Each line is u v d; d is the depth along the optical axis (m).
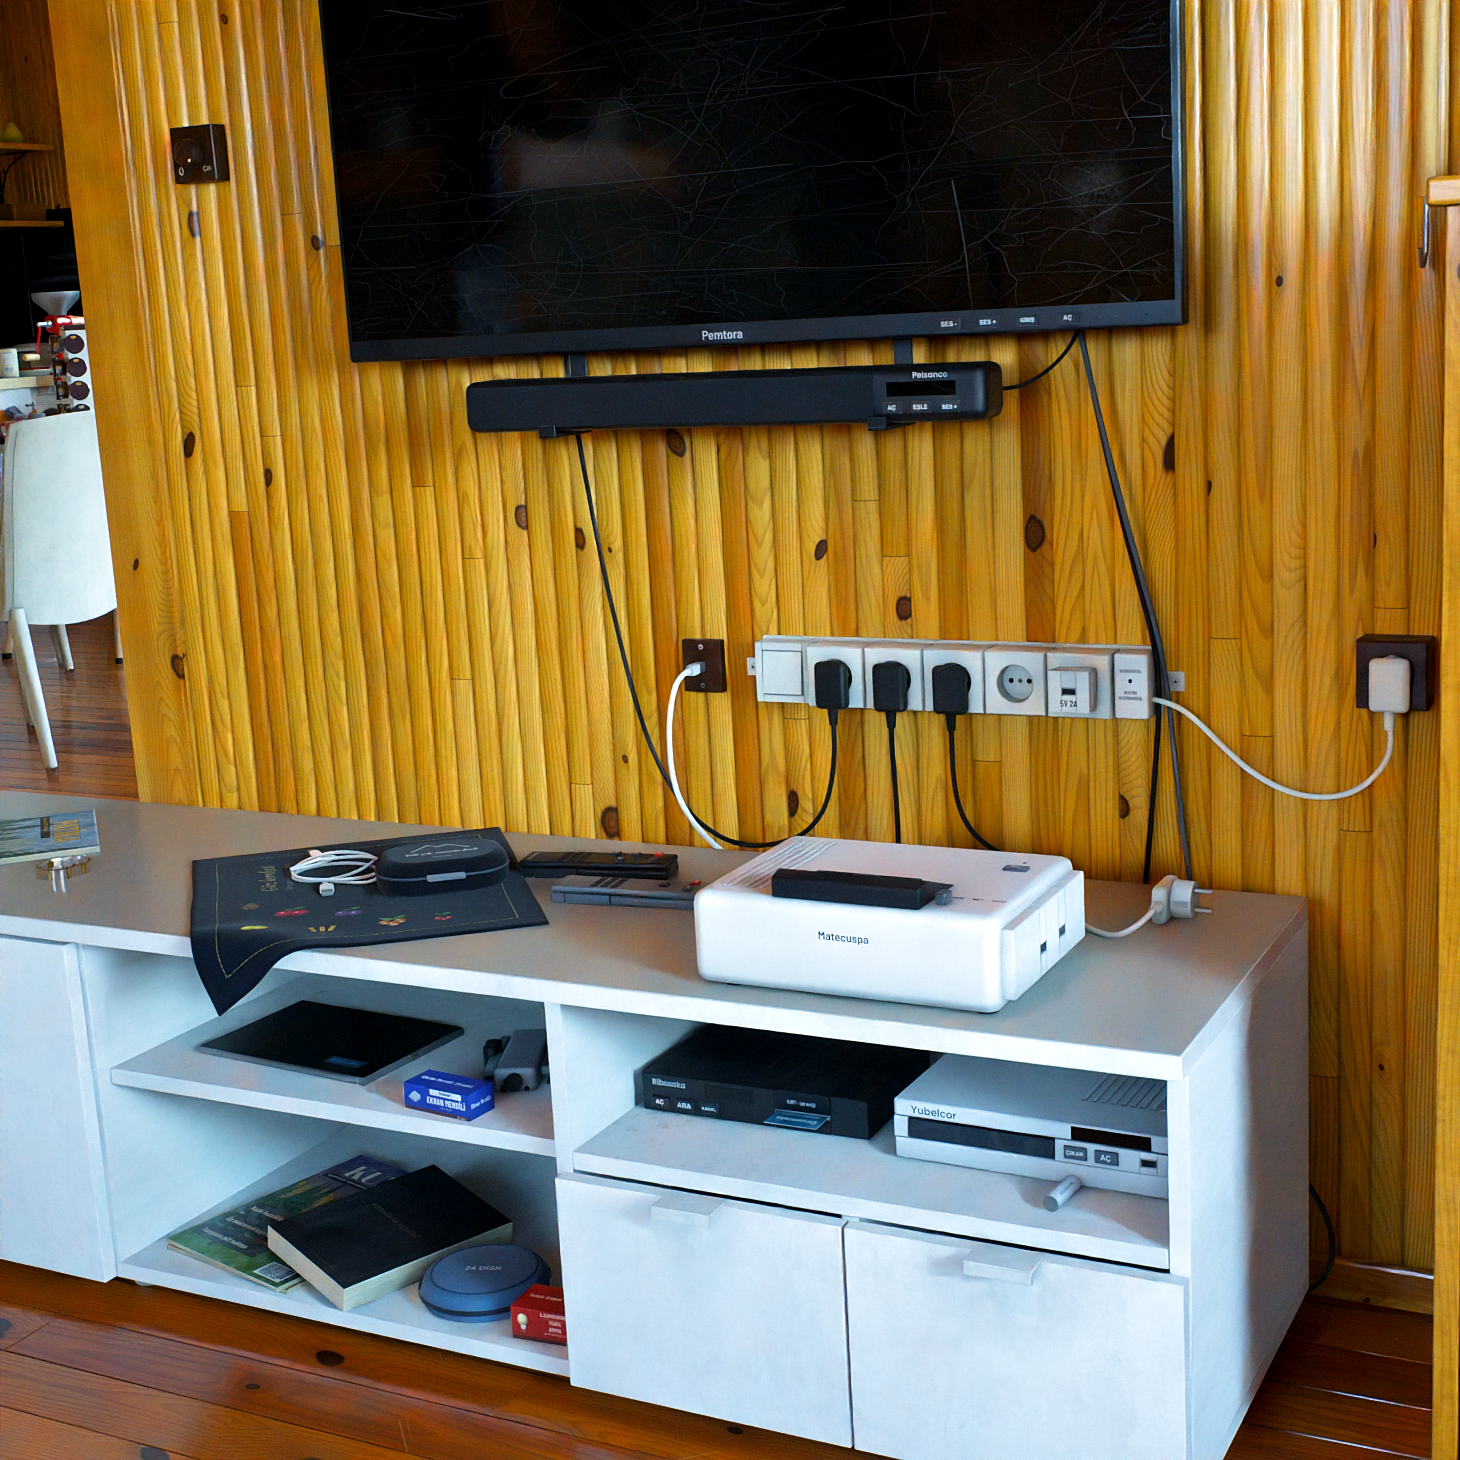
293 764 2.664
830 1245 1.824
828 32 2.015
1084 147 1.923
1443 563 1.538
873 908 1.769
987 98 1.956
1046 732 2.173
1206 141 1.979
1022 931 1.740
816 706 2.224
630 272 2.168
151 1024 2.307
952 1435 1.805
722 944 1.841
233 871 2.340
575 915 2.104
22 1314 2.269
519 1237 2.285
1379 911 2.049
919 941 1.749
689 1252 1.896
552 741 2.465
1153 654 2.078
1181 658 2.091
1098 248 1.936
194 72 2.512
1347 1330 2.074
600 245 2.178
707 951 1.849
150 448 2.652
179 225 2.572
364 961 2.004
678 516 2.325
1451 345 1.505
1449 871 1.581
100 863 2.419
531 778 2.490
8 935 2.243
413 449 2.474
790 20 2.031
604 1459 1.919
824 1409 1.862
